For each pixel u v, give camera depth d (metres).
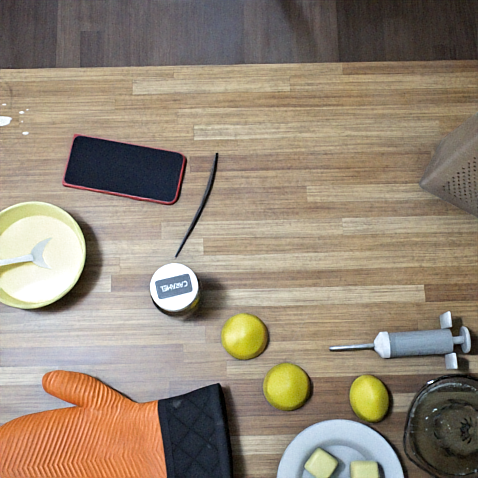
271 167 0.915
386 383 0.855
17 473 0.784
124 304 0.873
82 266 0.832
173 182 0.899
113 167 0.903
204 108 0.932
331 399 0.850
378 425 0.843
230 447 0.824
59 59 1.943
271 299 0.876
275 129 0.927
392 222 0.900
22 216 0.871
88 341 0.863
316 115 0.931
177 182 0.899
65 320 0.868
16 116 0.927
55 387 0.819
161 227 0.896
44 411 0.825
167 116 0.929
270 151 0.920
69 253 0.867
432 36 1.969
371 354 0.862
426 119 0.932
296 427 0.842
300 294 0.878
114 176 0.900
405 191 0.909
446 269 0.887
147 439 0.805
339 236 0.895
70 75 0.941
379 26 1.974
